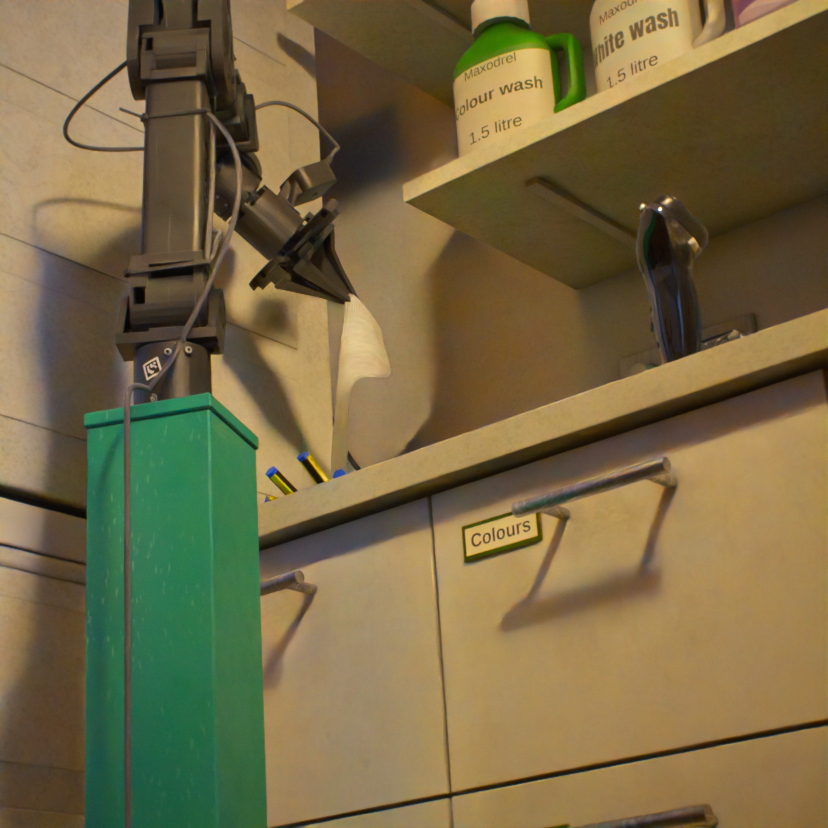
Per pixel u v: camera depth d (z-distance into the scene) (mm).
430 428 2262
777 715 1205
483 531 1409
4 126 1789
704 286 2037
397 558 1466
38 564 1665
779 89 1747
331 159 1922
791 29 1648
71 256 1811
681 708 1255
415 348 2313
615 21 1888
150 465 1312
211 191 1446
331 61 2560
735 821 1207
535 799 1318
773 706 1209
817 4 1628
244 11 2155
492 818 1339
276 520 1541
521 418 1389
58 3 1902
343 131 2506
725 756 1223
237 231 1836
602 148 1836
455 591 1417
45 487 1700
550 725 1325
